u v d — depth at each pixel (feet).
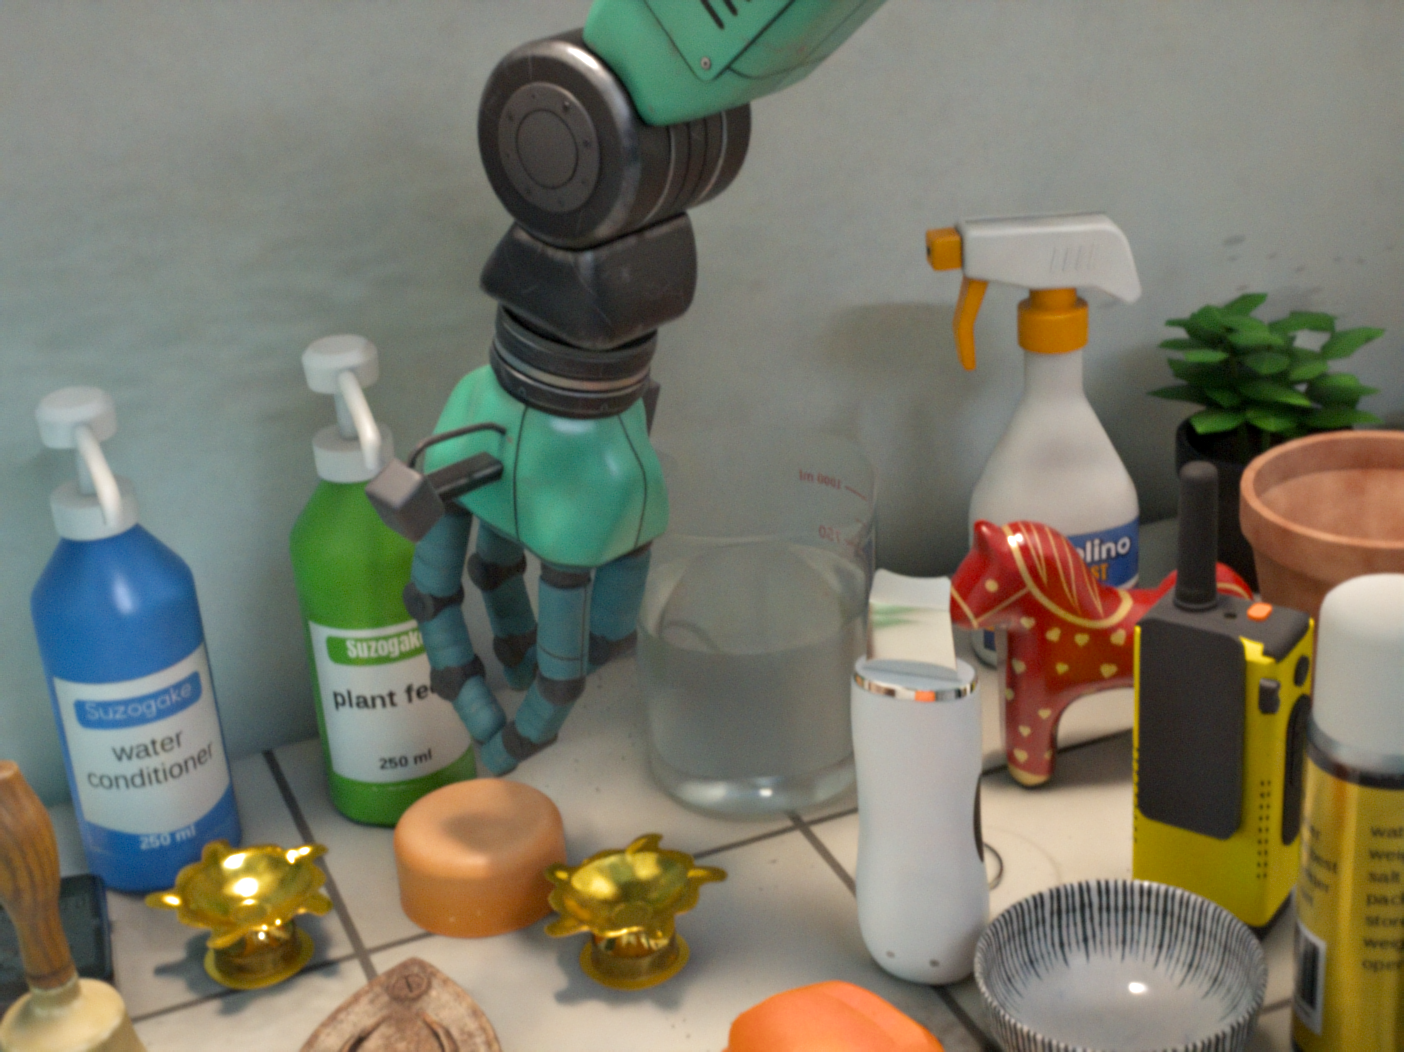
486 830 3.127
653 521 2.803
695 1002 2.944
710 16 2.350
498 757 2.952
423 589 2.929
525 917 3.113
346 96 3.302
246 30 3.211
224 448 3.434
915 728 2.750
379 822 3.355
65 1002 2.687
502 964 3.045
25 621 3.416
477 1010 2.750
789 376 3.769
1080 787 3.343
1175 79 3.841
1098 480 3.540
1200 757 2.833
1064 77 3.756
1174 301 4.016
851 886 3.155
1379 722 2.477
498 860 3.069
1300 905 2.659
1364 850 2.541
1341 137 4.021
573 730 3.586
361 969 3.056
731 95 2.393
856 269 3.741
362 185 3.361
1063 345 3.444
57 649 3.086
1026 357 3.495
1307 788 2.586
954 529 4.020
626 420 2.751
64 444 3.004
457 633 2.956
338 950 3.099
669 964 3.007
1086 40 3.745
